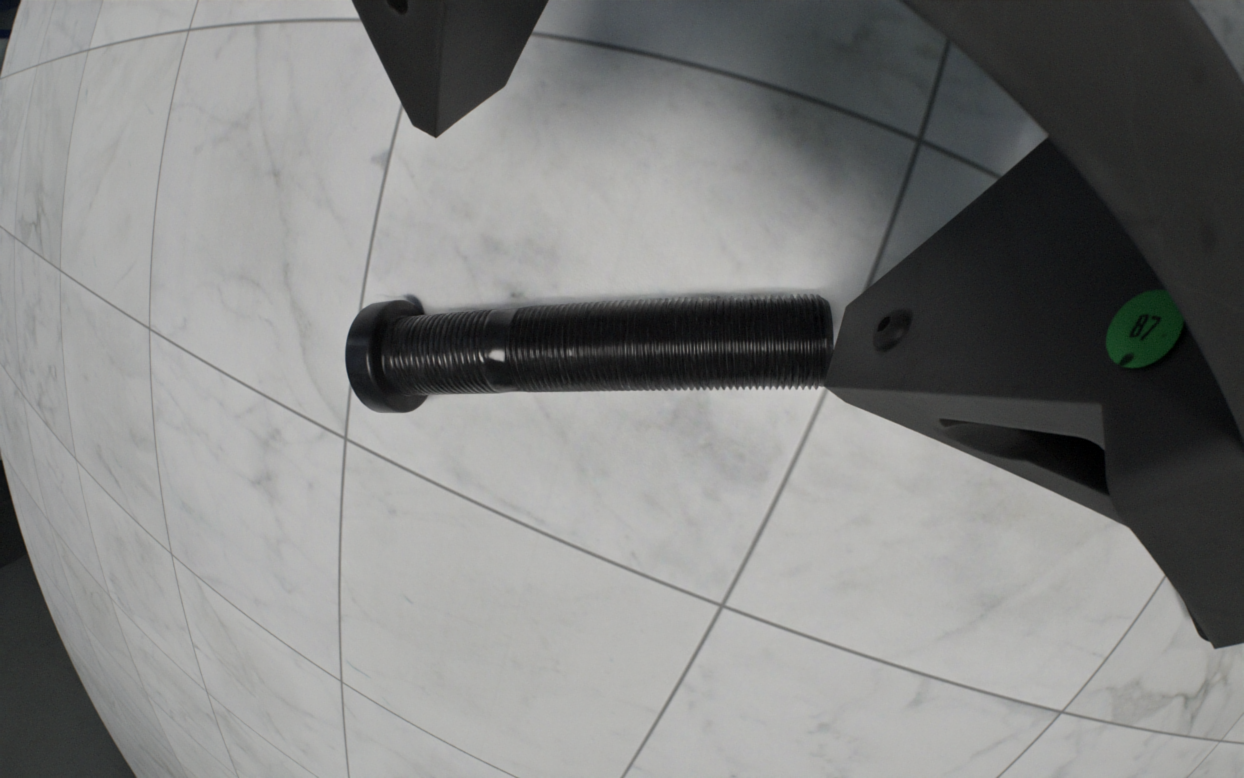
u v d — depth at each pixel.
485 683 0.150
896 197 0.087
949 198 0.084
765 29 0.084
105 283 0.155
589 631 0.133
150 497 0.182
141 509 0.189
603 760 0.148
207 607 0.192
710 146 0.093
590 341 0.093
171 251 0.138
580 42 0.093
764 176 0.093
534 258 0.108
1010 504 0.096
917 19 0.075
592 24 0.091
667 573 0.122
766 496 0.110
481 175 0.106
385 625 0.155
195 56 0.116
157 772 0.388
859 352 0.062
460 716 0.159
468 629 0.145
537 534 0.128
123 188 0.139
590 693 0.140
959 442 0.051
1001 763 0.114
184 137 0.125
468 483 0.129
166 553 0.191
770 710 0.126
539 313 0.098
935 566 0.105
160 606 0.213
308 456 0.142
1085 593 0.096
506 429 0.122
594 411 0.115
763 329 0.085
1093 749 0.105
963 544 0.101
